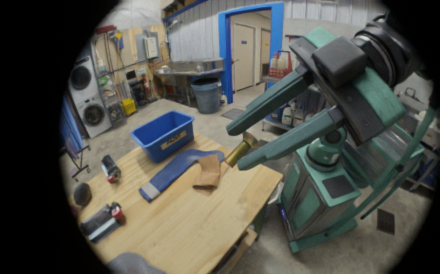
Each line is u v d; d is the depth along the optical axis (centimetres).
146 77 353.1
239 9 188.0
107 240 21.4
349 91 9.3
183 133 56.4
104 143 198.0
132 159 50.9
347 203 50.3
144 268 18.8
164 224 30.9
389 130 65.3
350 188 51.7
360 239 86.4
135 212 31.9
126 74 290.7
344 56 7.8
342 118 10.3
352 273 63.0
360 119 8.6
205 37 264.1
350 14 110.2
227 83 301.7
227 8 199.5
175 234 29.2
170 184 42.6
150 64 344.9
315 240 83.5
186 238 28.8
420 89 95.5
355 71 8.2
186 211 35.2
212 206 37.4
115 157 168.6
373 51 7.4
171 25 286.0
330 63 8.4
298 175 73.0
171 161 49.8
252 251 90.6
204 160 46.9
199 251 26.4
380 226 90.8
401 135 56.2
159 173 44.8
